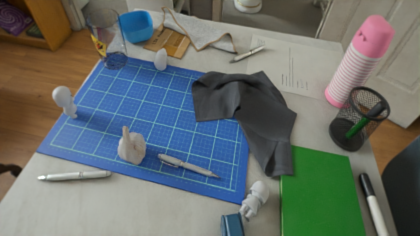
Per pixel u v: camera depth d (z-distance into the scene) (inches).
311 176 17.38
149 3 48.68
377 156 54.84
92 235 14.90
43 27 65.00
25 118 55.53
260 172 18.13
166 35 27.65
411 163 21.54
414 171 20.93
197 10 64.57
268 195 16.11
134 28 27.95
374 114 16.62
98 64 24.10
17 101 58.38
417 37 48.51
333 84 21.92
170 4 47.95
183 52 25.96
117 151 18.35
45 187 16.52
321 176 17.42
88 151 18.21
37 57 68.27
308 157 18.32
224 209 16.32
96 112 20.47
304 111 22.08
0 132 52.93
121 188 16.78
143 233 15.14
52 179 16.62
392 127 60.29
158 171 17.56
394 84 56.13
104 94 21.74
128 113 20.60
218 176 17.32
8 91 60.12
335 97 22.07
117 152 18.30
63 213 15.58
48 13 66.00
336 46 28.60
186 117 20.70
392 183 23.49
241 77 22.25
